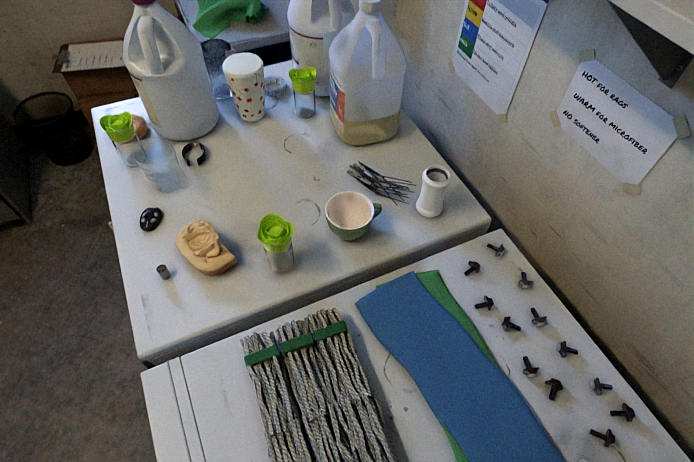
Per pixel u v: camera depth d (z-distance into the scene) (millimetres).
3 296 1855
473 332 741
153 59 838
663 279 736
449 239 882
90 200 2168
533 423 651
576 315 964
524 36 834
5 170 1997
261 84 982
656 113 652
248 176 951
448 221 891
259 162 976
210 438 646
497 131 1001
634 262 778
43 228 2064
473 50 982
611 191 773
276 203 908
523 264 835
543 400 689
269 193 924
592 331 935
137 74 868
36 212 2117
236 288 791
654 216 713
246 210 896
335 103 966
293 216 890
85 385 1650
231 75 939
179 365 707
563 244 927
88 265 1953
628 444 654
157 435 646
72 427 1564
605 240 821
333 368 665
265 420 625
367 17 823
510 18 851
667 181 673
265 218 748
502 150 1007
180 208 895
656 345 795
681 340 744
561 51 771
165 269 781
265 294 786
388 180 953
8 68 2116
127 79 2149
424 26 1127
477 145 1089
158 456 630
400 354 711
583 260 890
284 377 668
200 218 881
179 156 981
